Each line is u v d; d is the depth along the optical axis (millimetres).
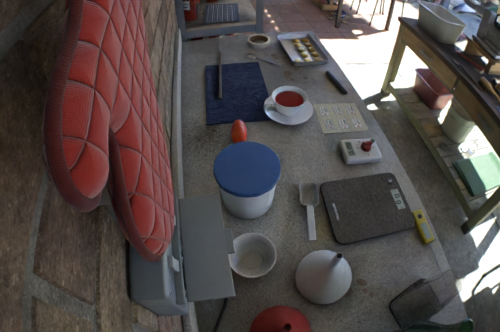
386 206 665
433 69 1663
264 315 501
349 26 3316
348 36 3121
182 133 842
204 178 742
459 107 1709
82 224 195
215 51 1137
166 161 253
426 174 1858
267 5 3674
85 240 194
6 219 104
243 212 641
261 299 550
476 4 1387
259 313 531
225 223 663
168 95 783
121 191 154
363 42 3047
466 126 1660
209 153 794
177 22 1217
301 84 993
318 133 843
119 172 154
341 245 624
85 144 97
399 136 2092
